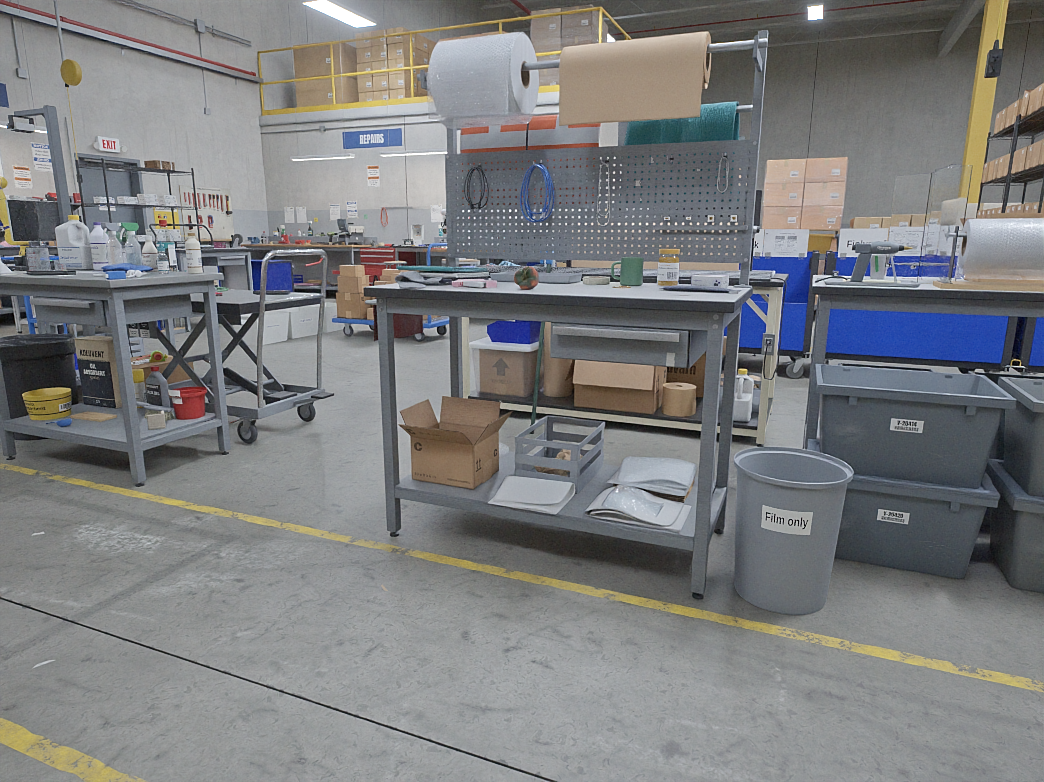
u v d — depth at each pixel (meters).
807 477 2.133
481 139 2.632
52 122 4.361
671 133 2.354
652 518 2.101
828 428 2.219
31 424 3.186
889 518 2.203
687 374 4.146
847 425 2.194
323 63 11.903
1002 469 2.263
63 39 8.952
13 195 8.375
